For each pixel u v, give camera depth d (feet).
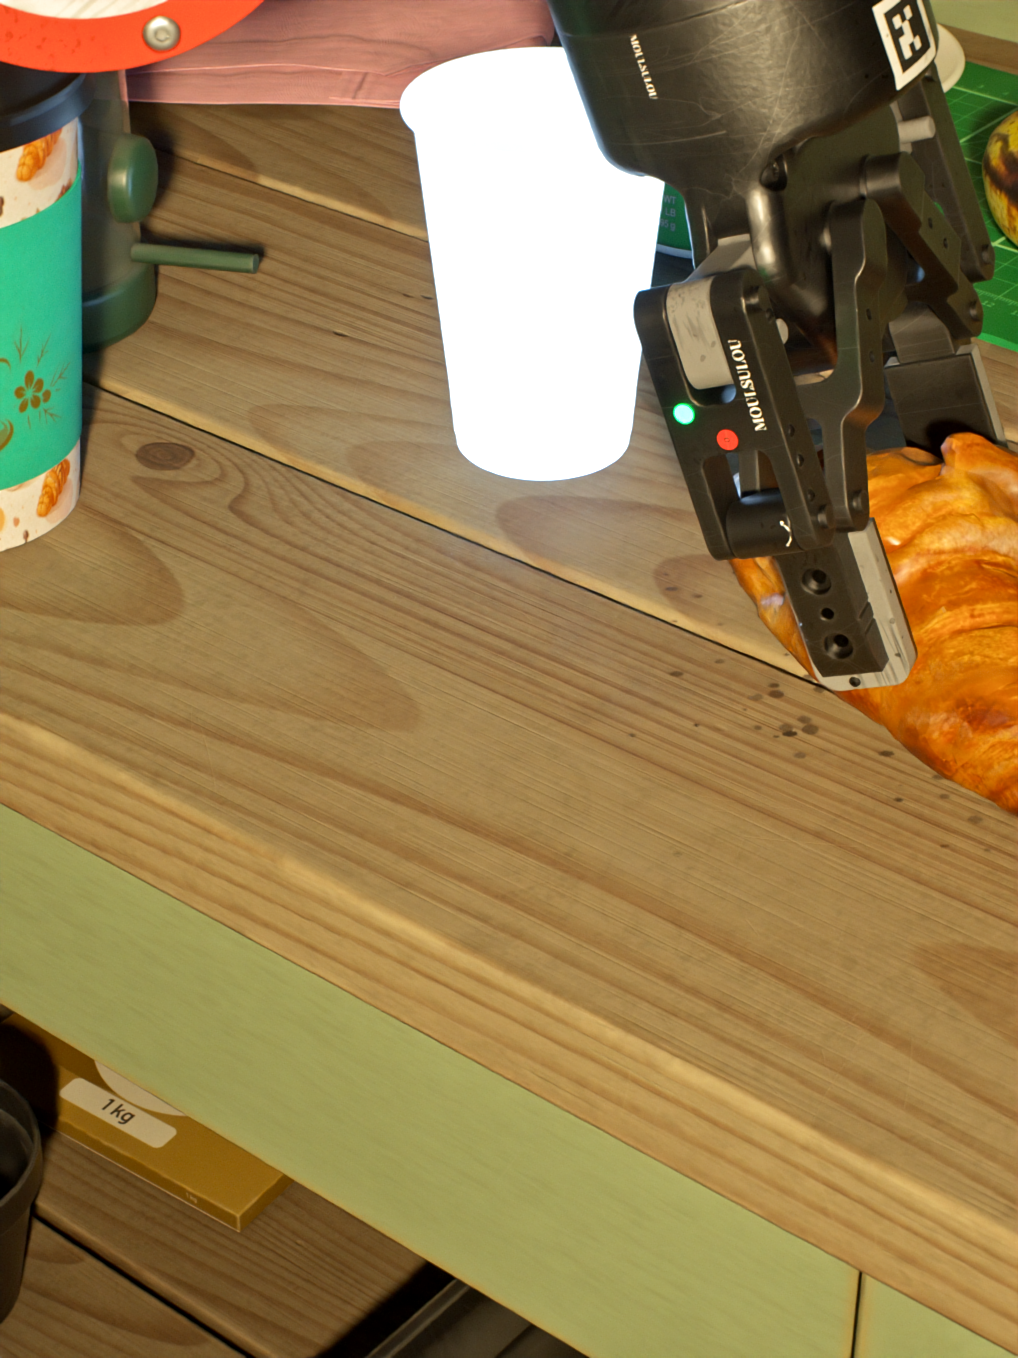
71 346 2.158
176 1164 4.207
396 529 2.224
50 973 2.376
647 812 1.899
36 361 2.115
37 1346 3.949
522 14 3.007
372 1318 3.990
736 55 1.694
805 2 1.684
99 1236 4.133
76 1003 2.370
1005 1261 1.567
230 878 1.907
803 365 1.840
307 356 2.484
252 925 1.917
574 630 2.095
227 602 2.133
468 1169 2.093
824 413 1.790
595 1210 2.009
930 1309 1.636
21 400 2.122
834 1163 1.626
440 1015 1.819
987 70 3.030
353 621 2.109
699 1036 1.703
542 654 2.068
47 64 1.322
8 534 2.190
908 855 1.856
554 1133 1.997
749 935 1.786
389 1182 2.176
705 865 1.848
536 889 1.828
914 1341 1.813
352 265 2.645
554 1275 2.084
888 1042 1.697
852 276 1.786
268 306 2.571
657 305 1.696
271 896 1.884
